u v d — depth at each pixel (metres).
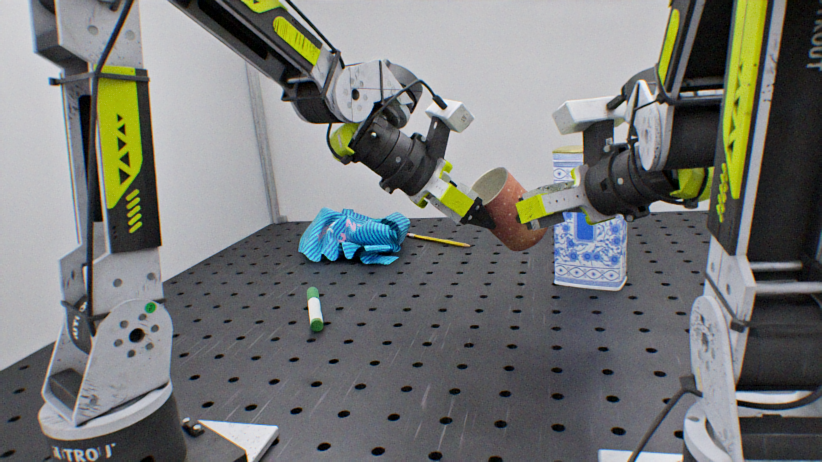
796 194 0.305
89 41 0.373
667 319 0.687
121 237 0.400
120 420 0.400
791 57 0.275
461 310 0.769
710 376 0.324
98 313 0.396
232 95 1.237
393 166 0.621
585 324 0.694
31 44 0.754
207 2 0.490
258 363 0.667
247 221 1.290
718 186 0.304
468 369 0.611
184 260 1.067
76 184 0.424
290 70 0.563
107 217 0.393
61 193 0.799
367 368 0.632
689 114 0.416
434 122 0.644
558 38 1.139
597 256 0.788
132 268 0.412
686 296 0.749
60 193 0.797
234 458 0.453
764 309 0.309
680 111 0.419
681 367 0.576
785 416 0.329
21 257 0.736
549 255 0.967
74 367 0.442
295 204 1.385
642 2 1.085
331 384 0.604
